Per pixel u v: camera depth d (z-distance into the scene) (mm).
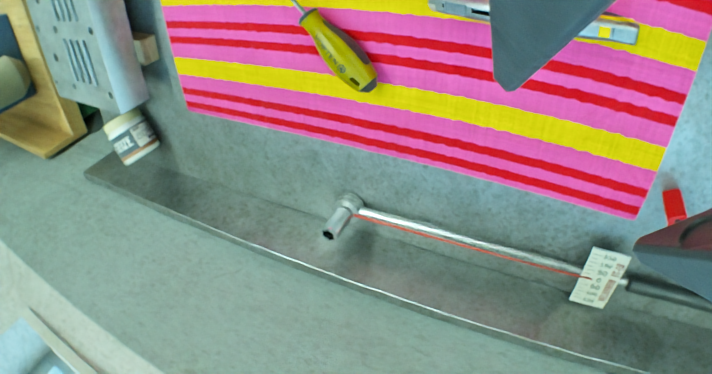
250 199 643
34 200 707
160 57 556
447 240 488
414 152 459
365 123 464
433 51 377
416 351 455
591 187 382
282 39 445
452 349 454
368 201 540
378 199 529
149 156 737
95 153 839
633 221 380
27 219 659
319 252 548
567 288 473
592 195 386
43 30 517
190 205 635
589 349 408
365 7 378
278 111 514
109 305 508
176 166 710
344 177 533
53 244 605
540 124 371
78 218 659
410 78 406
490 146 410
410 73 403
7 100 707
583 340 418
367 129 468
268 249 555
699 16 248
